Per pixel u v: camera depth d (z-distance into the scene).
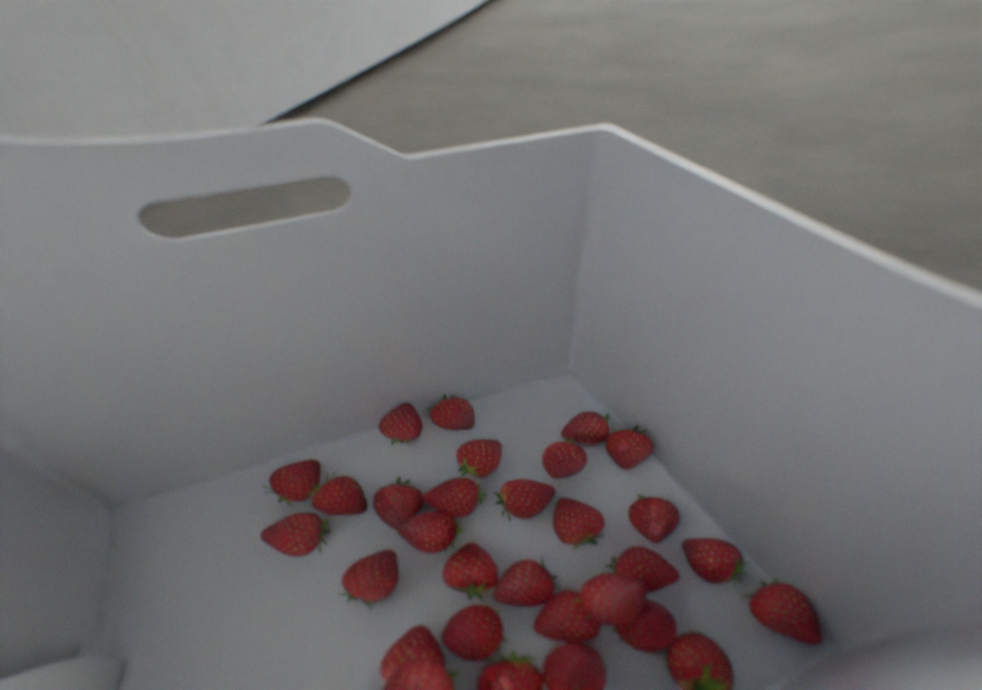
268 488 0.406
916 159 0.954
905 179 0.900
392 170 0.298
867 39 1.480
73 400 0.330
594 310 0.434
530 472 0.436
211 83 0.933
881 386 0.237
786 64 1.402
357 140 0.278
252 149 0.262
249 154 0.263
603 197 0.362
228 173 0.266
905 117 1.095
